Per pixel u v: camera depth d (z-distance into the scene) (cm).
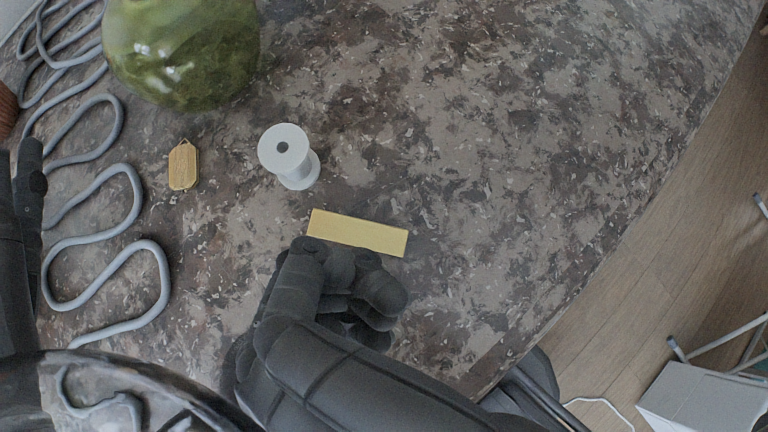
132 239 22.2
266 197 22.7
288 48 24.4
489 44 24.6
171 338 21.2
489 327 21.6
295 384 8.2
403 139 23.3
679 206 116.5
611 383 106.7
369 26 24.7
